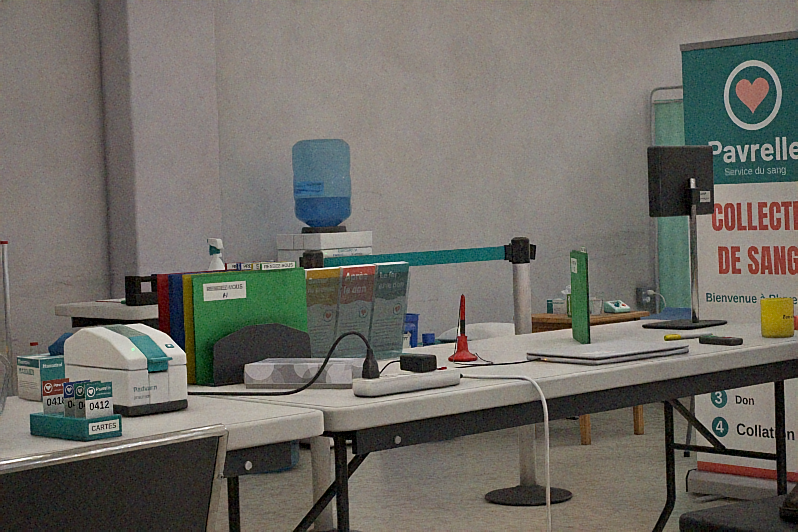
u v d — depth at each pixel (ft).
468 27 27.813
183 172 23.001
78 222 22.693
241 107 24.578
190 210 23.086
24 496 5.652
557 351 12.002
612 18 30.352
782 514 10.493
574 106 29.658
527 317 19.496
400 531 17.975
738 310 18.985
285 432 9.437
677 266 30.943
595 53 30.037
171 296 11.311
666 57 31.437
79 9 22.682
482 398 10.529
